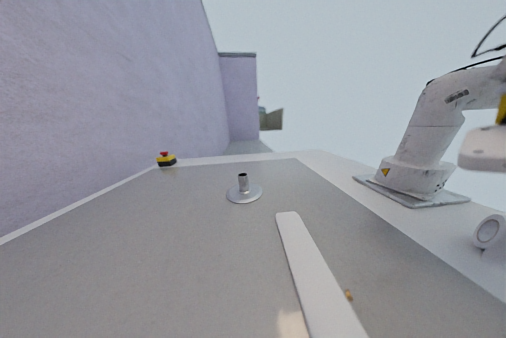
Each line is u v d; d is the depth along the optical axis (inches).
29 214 14.65
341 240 8.43
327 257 7.44
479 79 8.70
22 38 15.38
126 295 6.19
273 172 20.19
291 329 4.94
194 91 75.01
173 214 11.71
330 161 24.30
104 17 25.68
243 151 169.25
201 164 26.39
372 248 7.82
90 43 22.68
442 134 10.40
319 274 6.39
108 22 26.41
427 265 6.80
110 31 26.65
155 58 40.98
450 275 6.34
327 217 10.45
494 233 7.58
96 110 22.57
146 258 7.89
